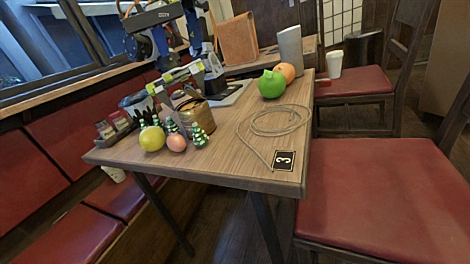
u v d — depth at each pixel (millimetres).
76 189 917
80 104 915
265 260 785
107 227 658
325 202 472
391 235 370
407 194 427
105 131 598
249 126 427
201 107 421
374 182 477
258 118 447
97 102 984
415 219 381
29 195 748
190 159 384
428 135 1075
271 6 2111
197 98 484
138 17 344
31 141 761
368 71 1060
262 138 368
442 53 962
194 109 413
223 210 1071
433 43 982
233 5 2279
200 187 1107
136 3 346
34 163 764
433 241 343
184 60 1614
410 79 1656
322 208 461
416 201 409
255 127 407
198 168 348
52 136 817
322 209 459
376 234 380
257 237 878
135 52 409
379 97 876
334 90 989
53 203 839
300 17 2046
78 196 908
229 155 353
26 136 748
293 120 390
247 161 321
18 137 727
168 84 477
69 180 894
